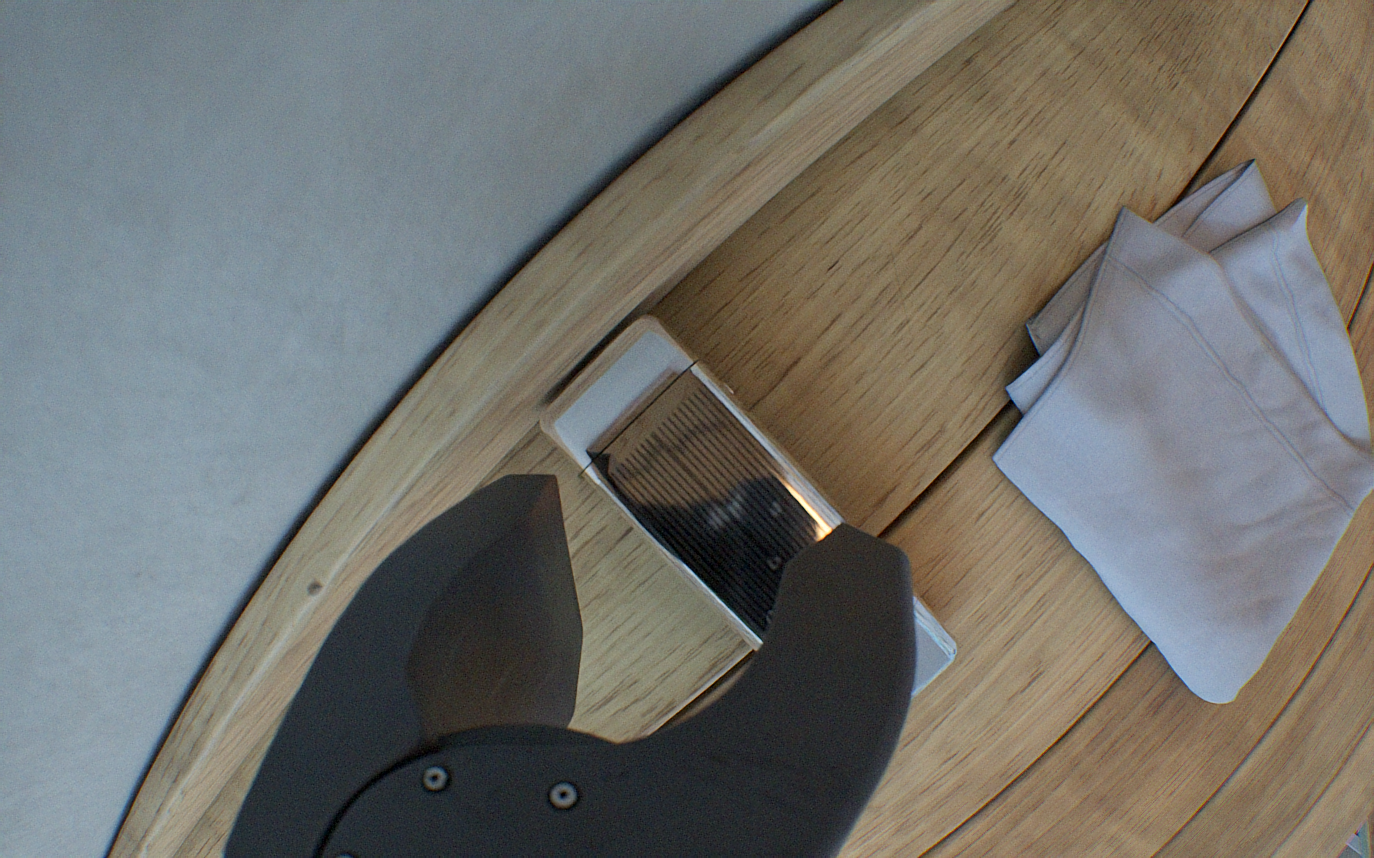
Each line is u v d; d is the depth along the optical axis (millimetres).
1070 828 207
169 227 51
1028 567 201
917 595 183
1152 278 180
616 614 208
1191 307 176
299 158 62
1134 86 186
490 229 119
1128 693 203
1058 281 194
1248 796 204
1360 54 169
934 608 203
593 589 207
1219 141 192
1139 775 205
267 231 67
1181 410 178
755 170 152
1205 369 178
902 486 201
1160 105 186
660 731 72
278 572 144
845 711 75
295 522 149
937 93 191
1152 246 182
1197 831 206
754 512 178
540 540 126
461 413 140
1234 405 179
